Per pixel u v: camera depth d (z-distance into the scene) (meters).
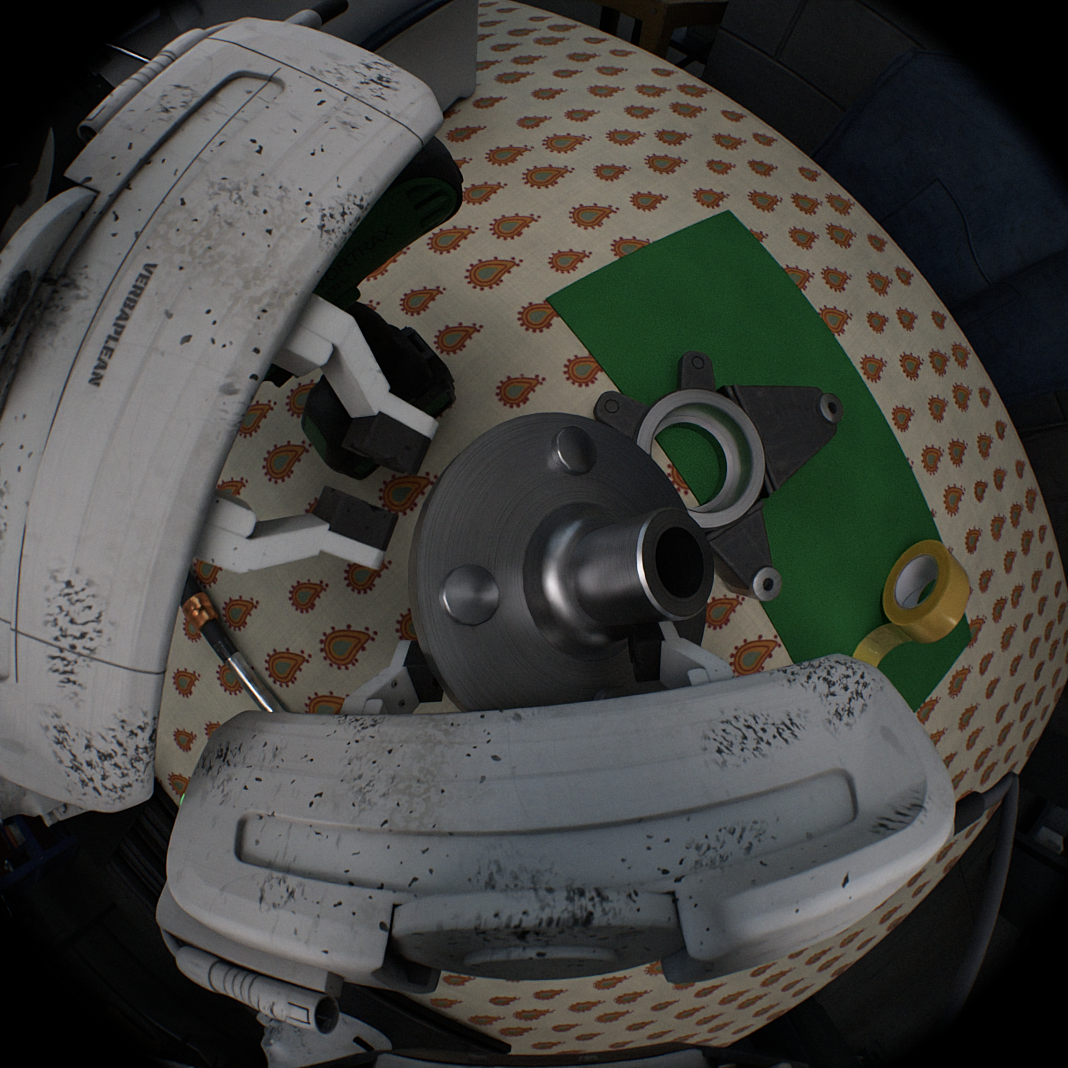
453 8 0.196
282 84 0.055
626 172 0.343
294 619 0.337
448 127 0.344
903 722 0.078
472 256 0.341
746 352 0.336
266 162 0.061
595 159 0.343
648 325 0.336
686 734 0.099
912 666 0.331
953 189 0.275
